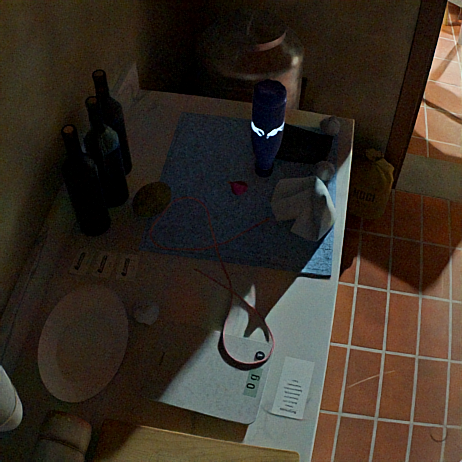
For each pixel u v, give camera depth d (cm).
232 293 115.1
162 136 142.9
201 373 103.8
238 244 122.8
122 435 95.8
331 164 131.7
